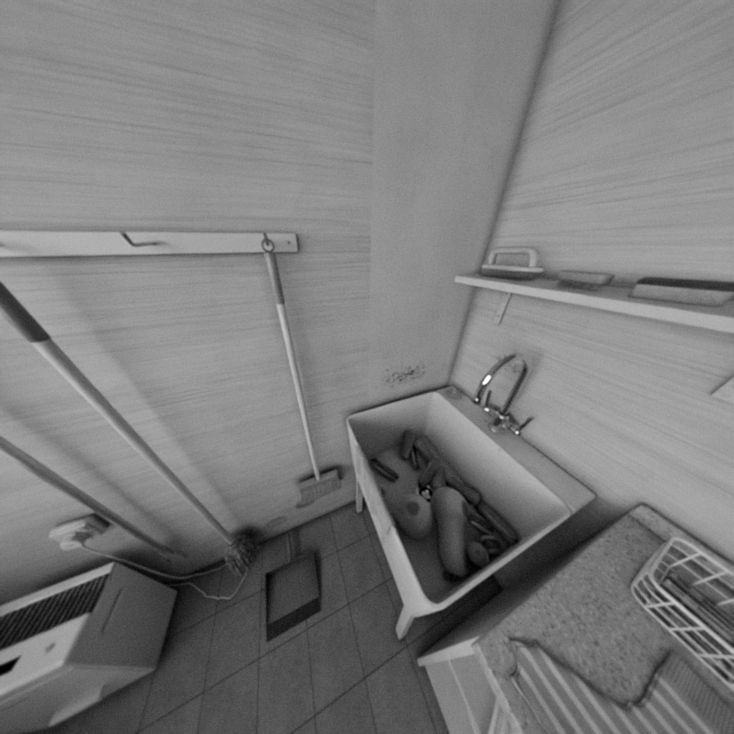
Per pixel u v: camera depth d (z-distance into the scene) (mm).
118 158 341
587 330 516
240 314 525
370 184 491
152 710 720
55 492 574
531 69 497
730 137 320
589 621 359
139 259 408
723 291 295
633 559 429
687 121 348
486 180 591
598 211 461
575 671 317
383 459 982
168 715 712
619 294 389
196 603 936
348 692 745
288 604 927
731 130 318
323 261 536
